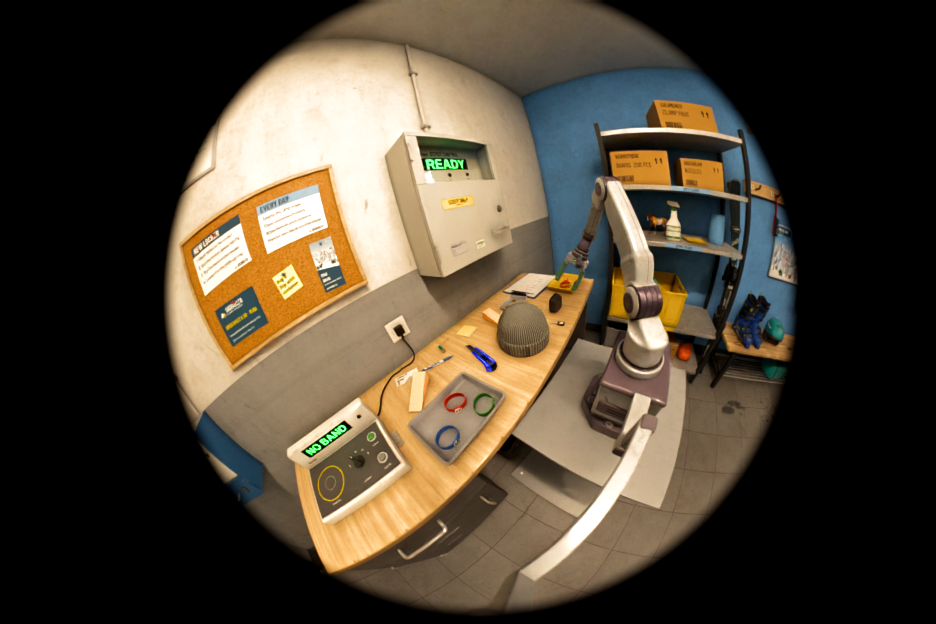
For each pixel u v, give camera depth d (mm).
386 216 566
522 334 558
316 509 140
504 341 609
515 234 1178
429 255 591
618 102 621
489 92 776
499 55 500
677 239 683
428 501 233
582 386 517
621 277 1303
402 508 212
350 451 310
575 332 1180
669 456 194
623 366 307
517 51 459
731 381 488
